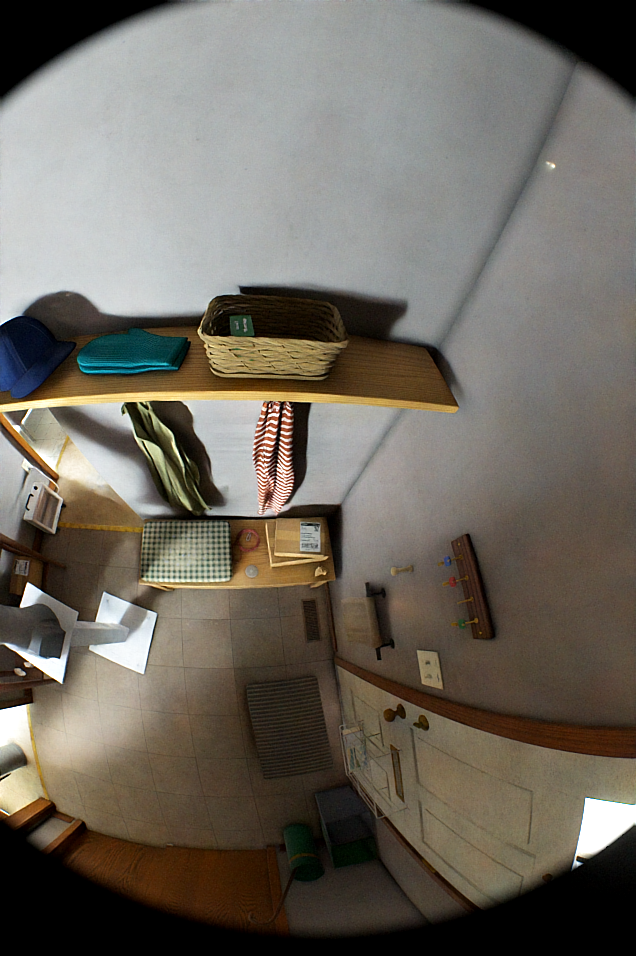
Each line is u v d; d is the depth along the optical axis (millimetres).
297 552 1249
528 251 319
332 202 335
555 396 334
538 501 372
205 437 839
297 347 393
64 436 1904
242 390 428
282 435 798
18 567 996
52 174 146
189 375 426
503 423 454
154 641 1325
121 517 1703
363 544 1152
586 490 282
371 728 914
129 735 901
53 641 566
